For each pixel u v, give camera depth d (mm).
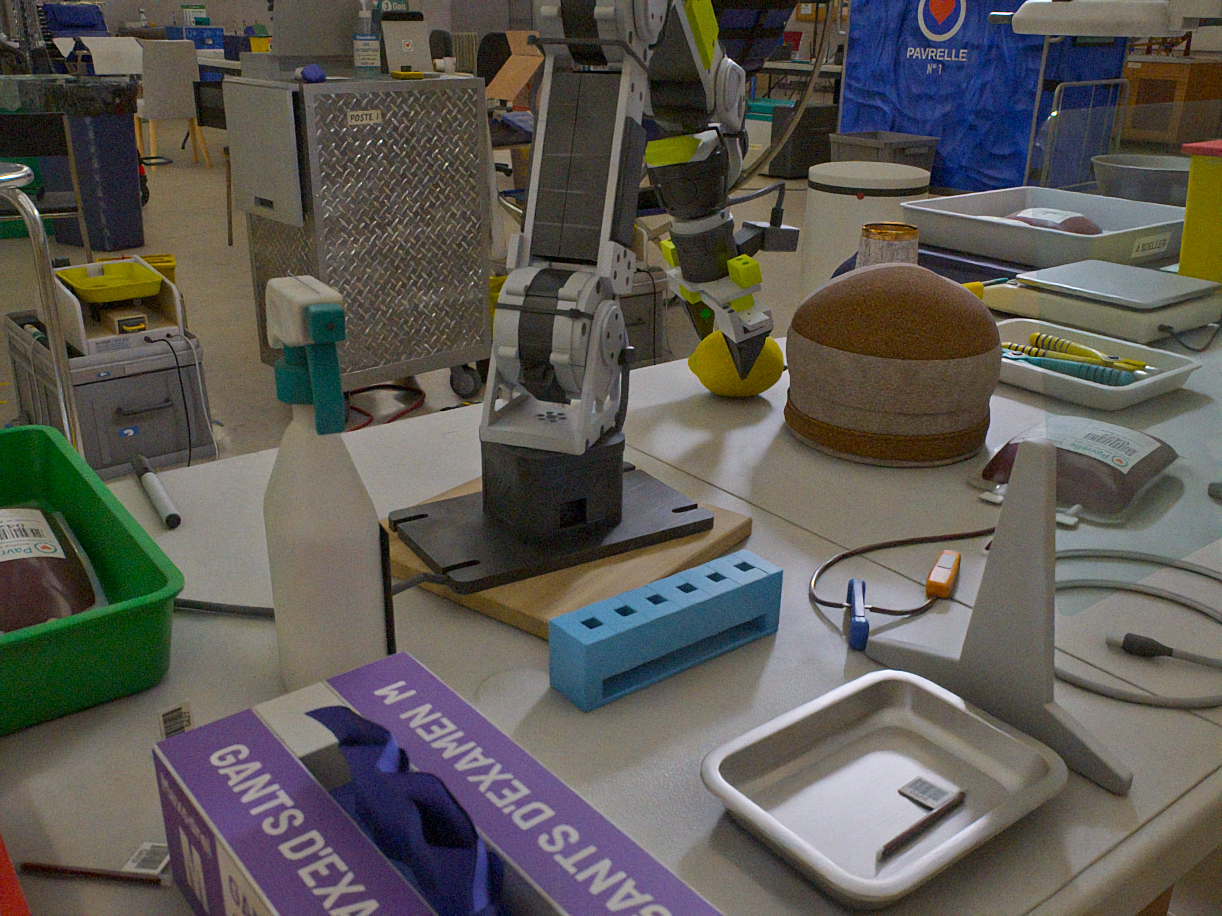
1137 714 643
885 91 6272
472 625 726
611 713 638
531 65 6339
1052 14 1109
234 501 903
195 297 4578
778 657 695
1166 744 617
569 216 776
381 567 611
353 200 2947
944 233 1896
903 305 964
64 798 563
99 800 562
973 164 5926
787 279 5027
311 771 483
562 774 586
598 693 638
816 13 13097
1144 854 541
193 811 450
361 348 3092
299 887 405
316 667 604
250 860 418
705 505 869
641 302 3657
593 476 782
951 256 1855
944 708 611
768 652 700
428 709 509
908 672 672
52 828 543
